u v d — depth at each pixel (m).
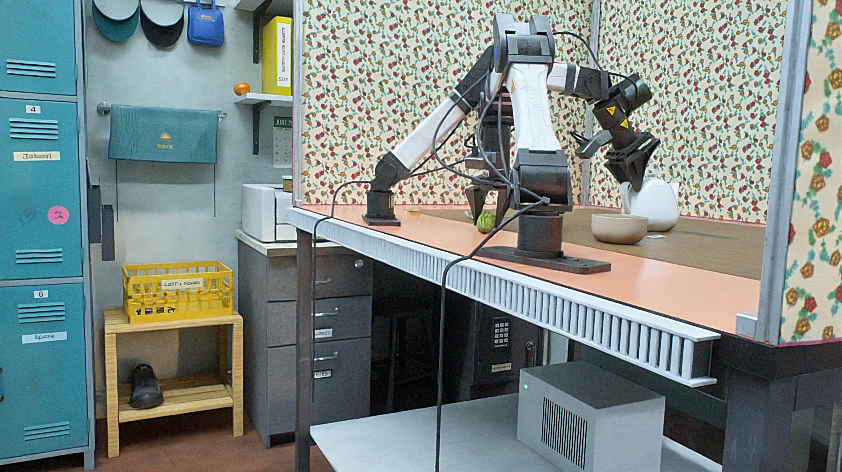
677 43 1.942
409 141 1.374
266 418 2.265
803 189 0.481
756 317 0.513
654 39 2.020
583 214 1.848
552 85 1.351
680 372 0.545
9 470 2.069
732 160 1.775
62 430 2.030
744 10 1.730
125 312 2.307
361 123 1.915
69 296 1.993
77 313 2.009
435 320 2.904
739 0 1.743
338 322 2.328
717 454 2.065
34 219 1.924
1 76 1.843
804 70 0.469
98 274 2.445
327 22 1.833
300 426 1.892
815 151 0.480
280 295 2.213
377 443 1.840
